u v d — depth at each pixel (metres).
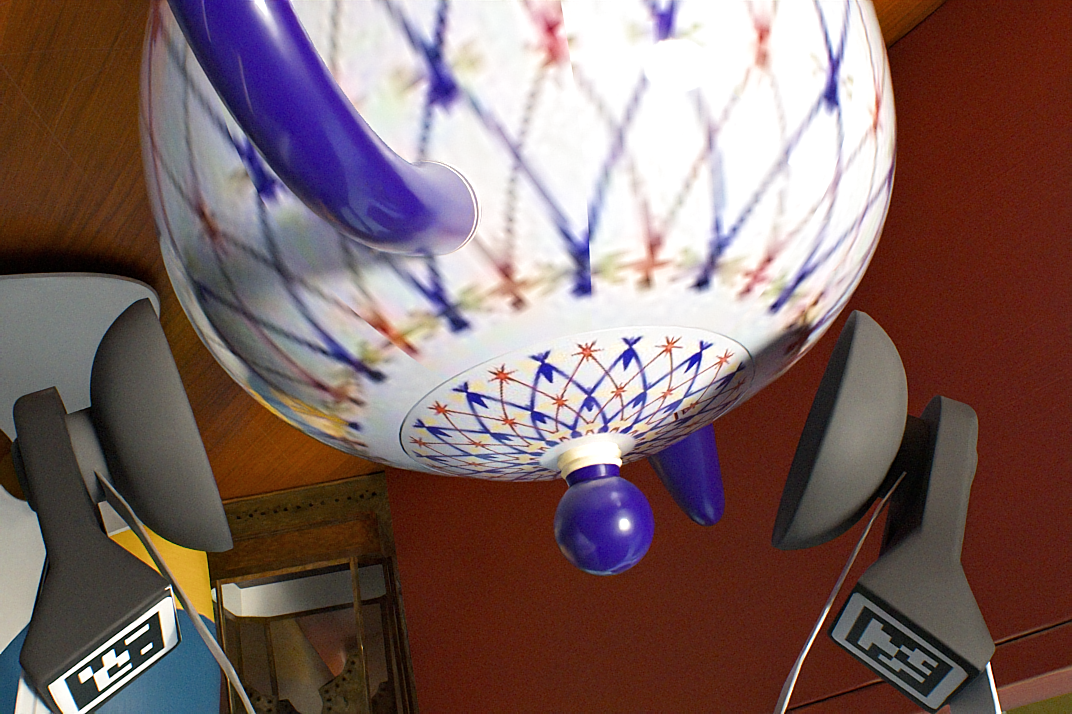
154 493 0.142
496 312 0.147
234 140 0.146
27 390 0.388
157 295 0.363
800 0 0.147
